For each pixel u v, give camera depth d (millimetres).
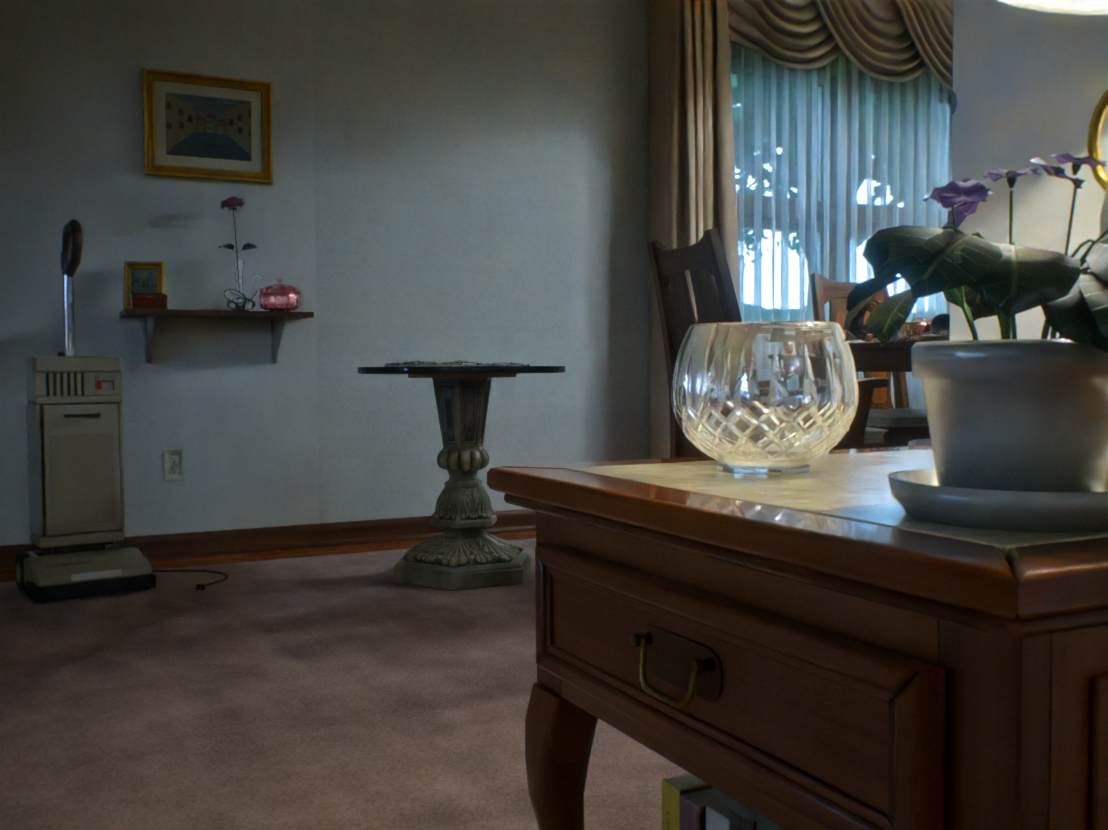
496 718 2039
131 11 3745
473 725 2000
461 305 4326
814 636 542
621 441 4677
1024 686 453
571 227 4532
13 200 3605
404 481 4247
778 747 576
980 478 541
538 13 4429
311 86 4030
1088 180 1145
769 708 582
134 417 3797
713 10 4525
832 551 508
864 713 516
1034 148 1204
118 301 3760
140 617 2885
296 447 4053
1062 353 512
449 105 4273
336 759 1830
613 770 1773
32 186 3628
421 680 2290
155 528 3841
